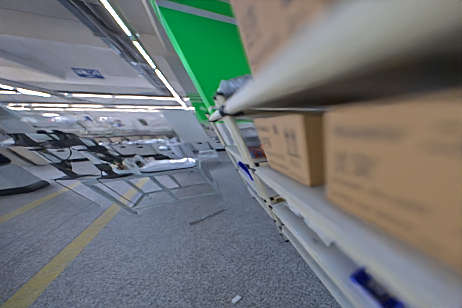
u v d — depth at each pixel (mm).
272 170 670
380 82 251
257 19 330
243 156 778
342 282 477
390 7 70
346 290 465
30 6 3822
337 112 221
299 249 929
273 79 179
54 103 7533
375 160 214
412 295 188
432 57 156
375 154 209
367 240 261
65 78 8321
